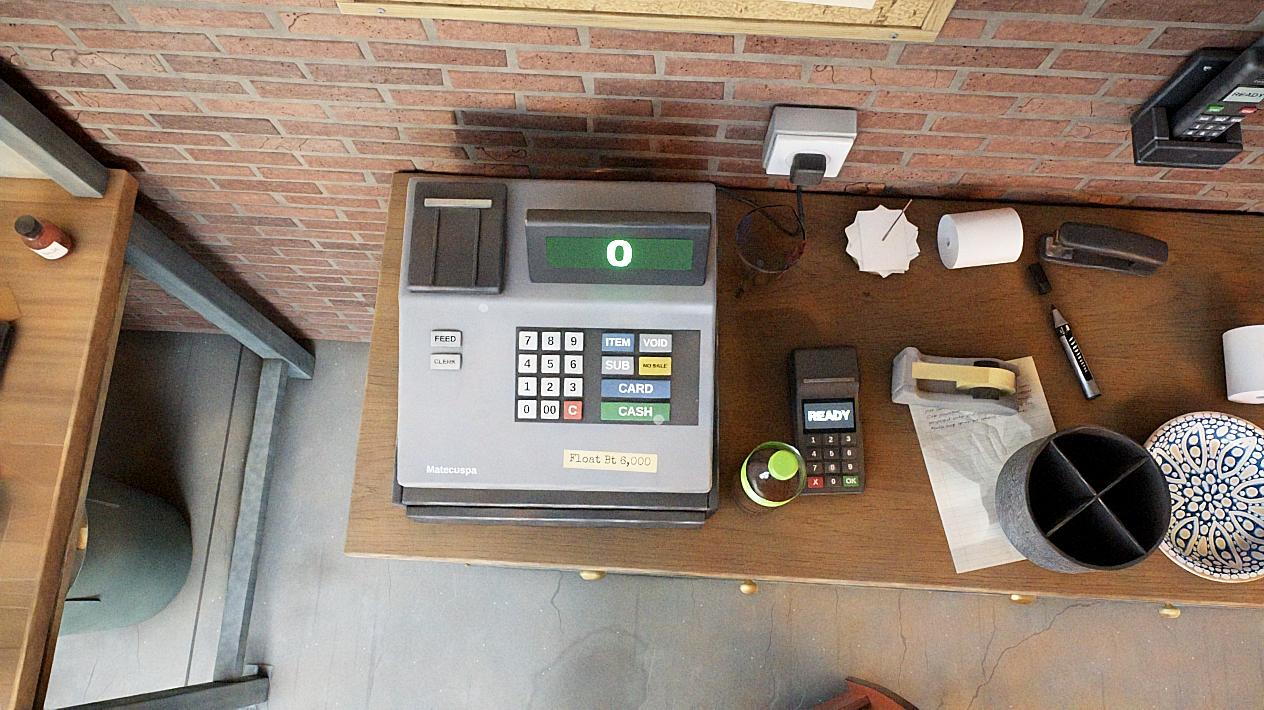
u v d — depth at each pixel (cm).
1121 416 116.0
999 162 114.2
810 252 121.5
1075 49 91.8
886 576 111.1
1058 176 117.5
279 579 198.6
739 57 96.2
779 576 111.1
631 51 96.3
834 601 197.6
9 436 115.3
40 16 95.7
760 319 119.2
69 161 115.5
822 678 193.7
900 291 120.2
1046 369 117.6
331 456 205.3
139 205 142.8
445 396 100.8
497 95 105.7
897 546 112.0
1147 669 194.2
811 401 112.4
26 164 119.9
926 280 120.5
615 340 100.2
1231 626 196.4
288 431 206.7
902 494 113.6
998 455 114.7
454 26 93.3
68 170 115.6
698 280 99.6
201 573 198.9
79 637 195.6
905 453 114.8
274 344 186.3
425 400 100.8
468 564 179.5
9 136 107.5
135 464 204.8
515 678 193.6
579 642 195.4
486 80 102.4
